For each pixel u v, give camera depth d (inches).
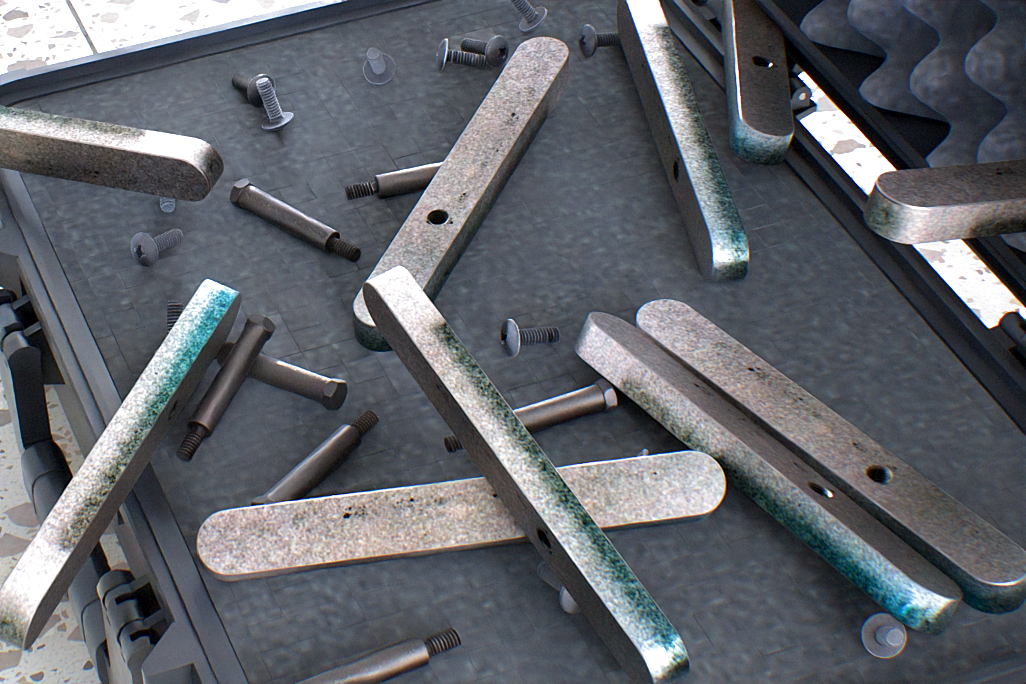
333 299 39.13
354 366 37.85
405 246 38.93
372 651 33.29
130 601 34.63
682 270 39.15
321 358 38.04
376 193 41.22
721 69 43.32
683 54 43.83
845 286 38.59
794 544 34.34
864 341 37.55
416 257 38.72
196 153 40.12
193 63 44.59
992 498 34.79
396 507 34.26
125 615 34.44
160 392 35.92
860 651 32.74
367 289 35.70
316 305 39.04
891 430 36.00
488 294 38.99
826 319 38.00
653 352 36.70
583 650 33.06
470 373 34.43
